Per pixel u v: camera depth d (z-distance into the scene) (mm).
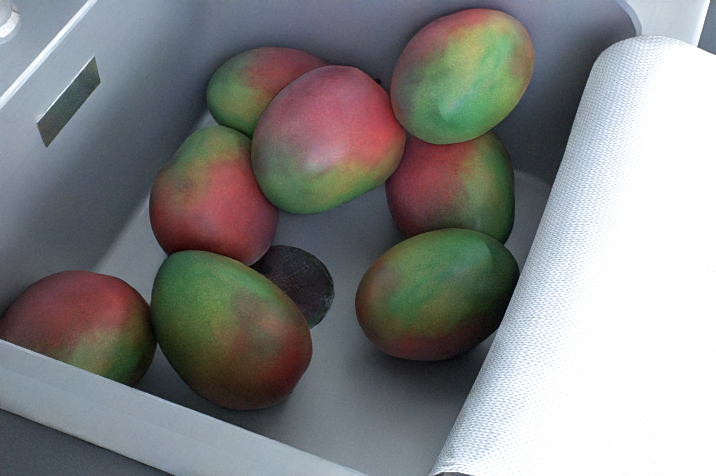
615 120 624
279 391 666
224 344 648
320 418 713
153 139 829
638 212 573
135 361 678
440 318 668
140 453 483
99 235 787
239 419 711
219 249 734
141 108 798
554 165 837
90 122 734
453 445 494
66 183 725
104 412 496
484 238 677
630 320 530
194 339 653
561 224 578
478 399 509
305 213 748
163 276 671
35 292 678
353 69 748
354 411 717
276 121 727
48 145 693
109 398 502
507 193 751
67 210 735
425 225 753
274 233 774
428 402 722
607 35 733
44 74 668
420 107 695
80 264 772
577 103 786
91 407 498
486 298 664
